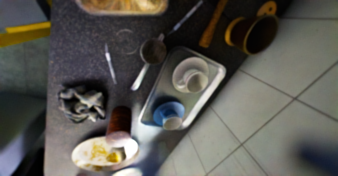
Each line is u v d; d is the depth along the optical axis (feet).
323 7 0.995
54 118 1.274
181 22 1.034
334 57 0.871
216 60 1.371
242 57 1.439
